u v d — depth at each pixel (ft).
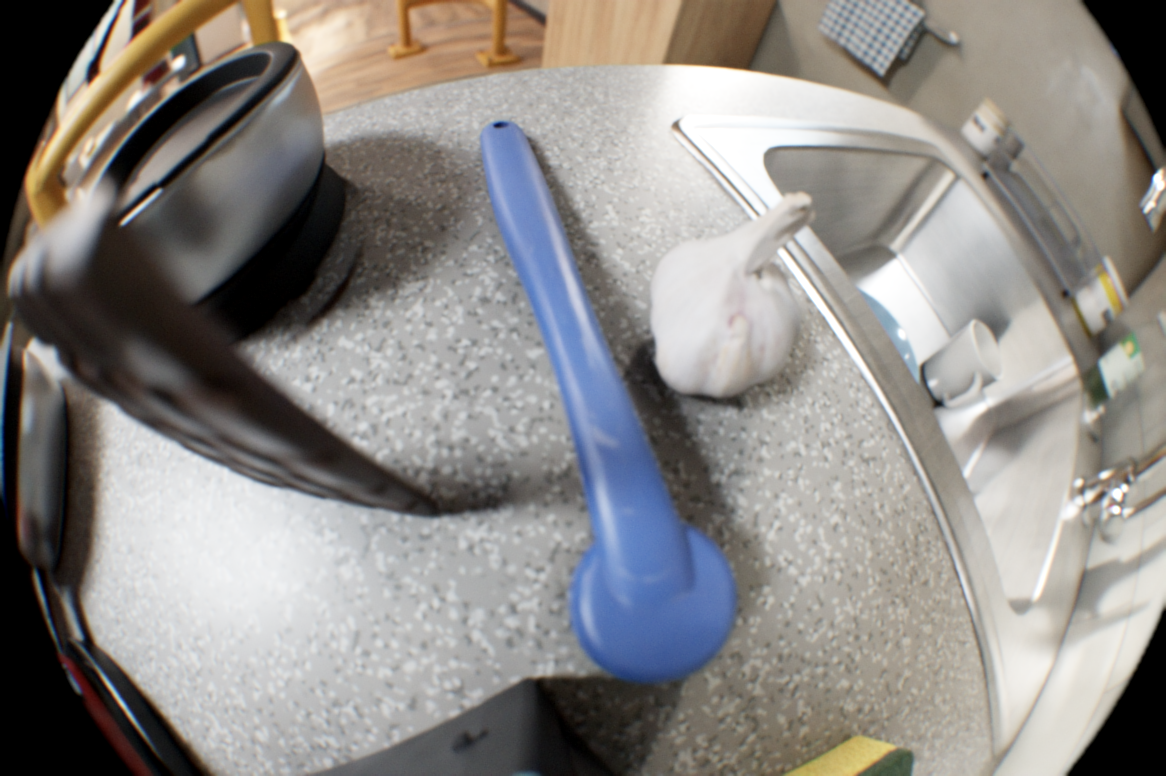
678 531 0.294
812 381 0.527
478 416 0.428
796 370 0.530
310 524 0.341
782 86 1.046
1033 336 1.101
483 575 0.360
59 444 0.198
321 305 0.448
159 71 1.805
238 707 0.219
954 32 1.647
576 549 0.387
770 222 0.333
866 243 1.648
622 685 0.332
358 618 0.314
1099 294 1.018
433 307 0.474
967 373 1.135
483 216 0.551
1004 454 1.067
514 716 0.229
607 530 0.285
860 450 0.494
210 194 0.250
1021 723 0.269
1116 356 0.692
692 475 0.441
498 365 0.457
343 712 0.263
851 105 1.168
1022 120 1.537
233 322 0.391
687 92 0.852
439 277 0.494
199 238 0.264
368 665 0.294
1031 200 1.819
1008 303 1.192
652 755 0.299
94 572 0.184
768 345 0.378
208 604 0.264
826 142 0.886
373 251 0.495
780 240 0.342
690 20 3.134
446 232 0.528
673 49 3.441
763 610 0.385
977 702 0.326
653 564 0.278
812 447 0.482
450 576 0.353
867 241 1.645
